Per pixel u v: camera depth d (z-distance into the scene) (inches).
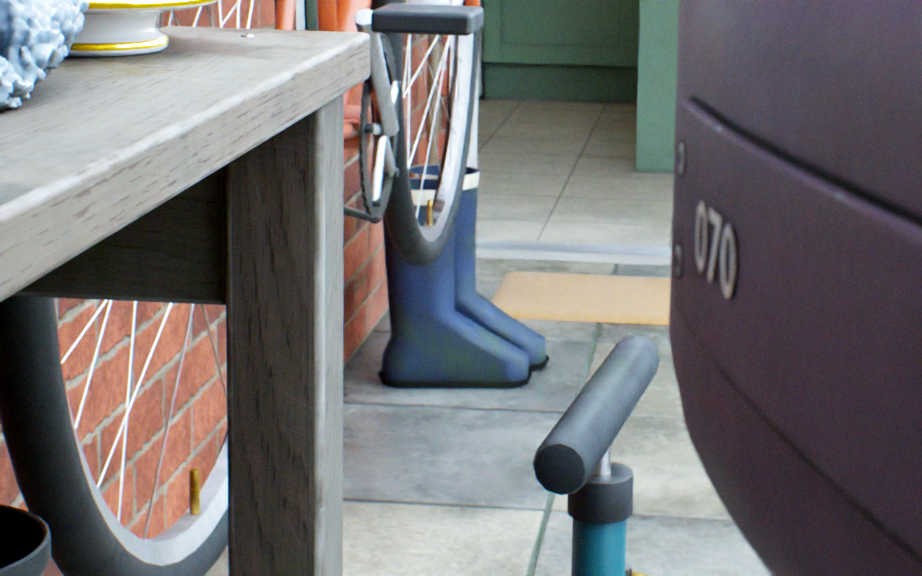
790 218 6.68
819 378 6.41
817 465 6.46
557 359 129.54
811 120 6.58
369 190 64.73
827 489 6.48
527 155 216.73
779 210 6.80
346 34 31.25
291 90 25.99
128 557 43.60
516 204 186.34
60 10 22.47
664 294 148.03
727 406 7.71
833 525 6.43
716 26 7.92
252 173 29.90
